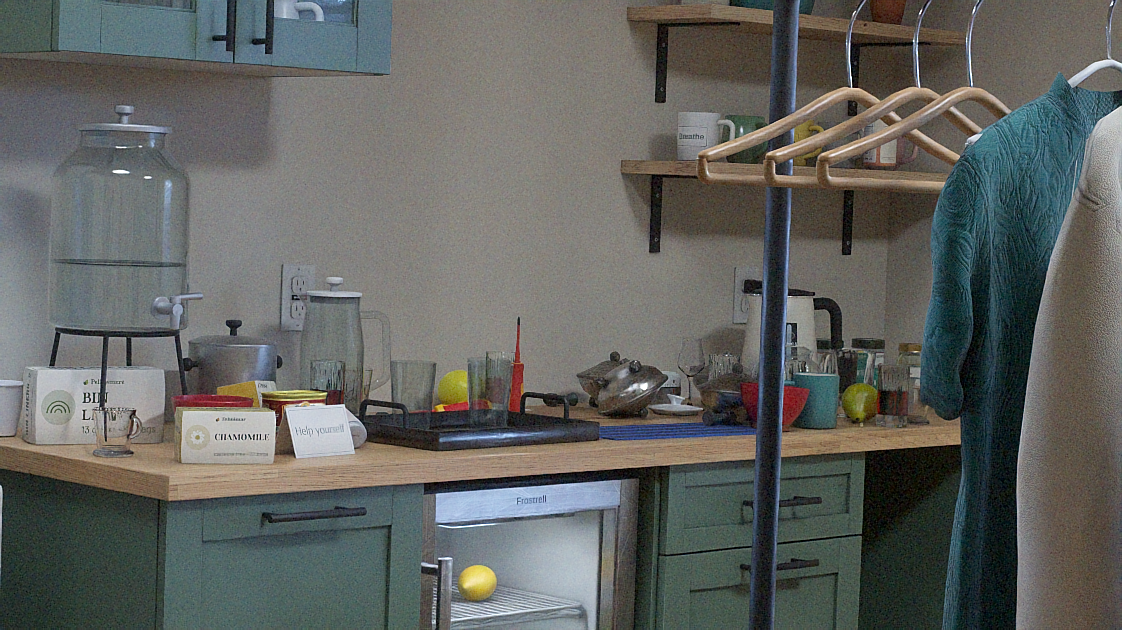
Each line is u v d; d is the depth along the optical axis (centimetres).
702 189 500.2
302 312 431.5
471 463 376.1
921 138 246.7
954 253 203.9
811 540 435.9
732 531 420.7
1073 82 215.3
